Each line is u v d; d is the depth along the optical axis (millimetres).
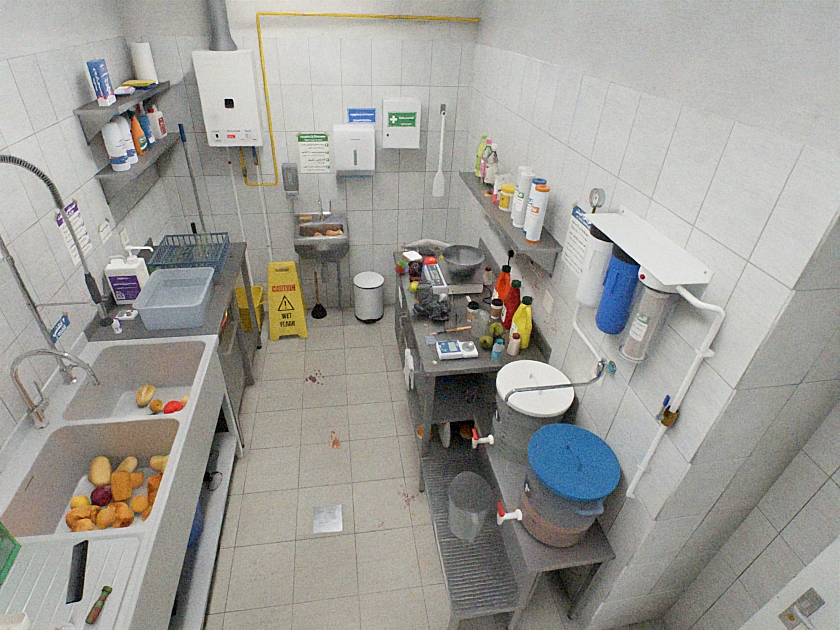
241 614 2006
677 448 1361
